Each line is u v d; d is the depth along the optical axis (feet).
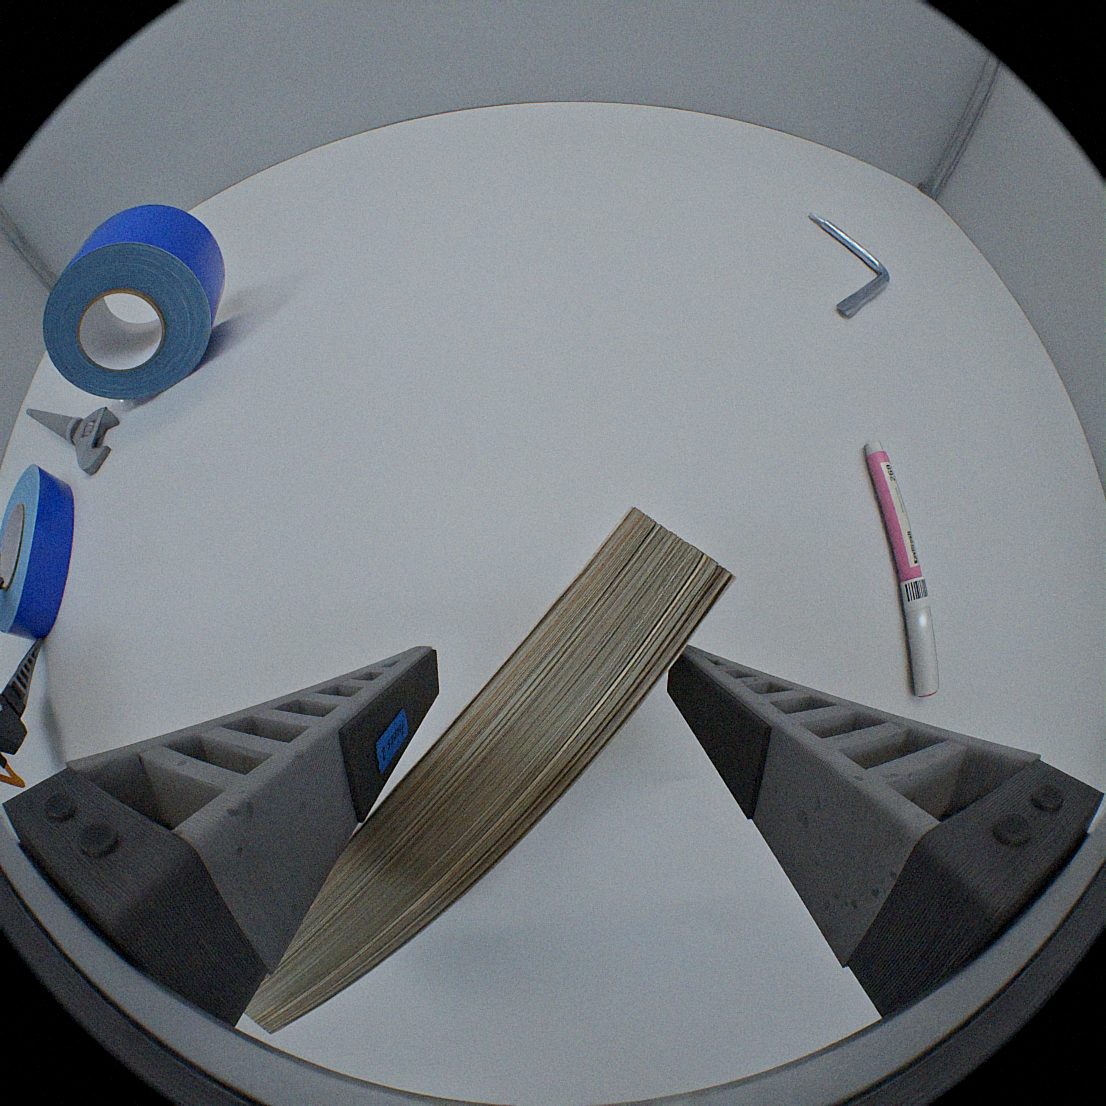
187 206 1.019
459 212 0.826
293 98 0.758
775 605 0.592
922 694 0.513
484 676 0.572
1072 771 0.432
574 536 0.619
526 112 1.043
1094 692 0.485
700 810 0.521
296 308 0.756
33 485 0.512
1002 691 0.532
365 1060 0.351
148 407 0.713
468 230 0.802
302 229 0.852
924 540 0.616
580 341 0.707
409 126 1.045
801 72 0.724
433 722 0.556
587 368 0.691
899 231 0.913
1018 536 0.617
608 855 0.507
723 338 0.713
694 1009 0.413
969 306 0.829
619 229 0.799
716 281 0.756
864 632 0.578
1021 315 0.888
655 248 0.781
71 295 0.321
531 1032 0.407
